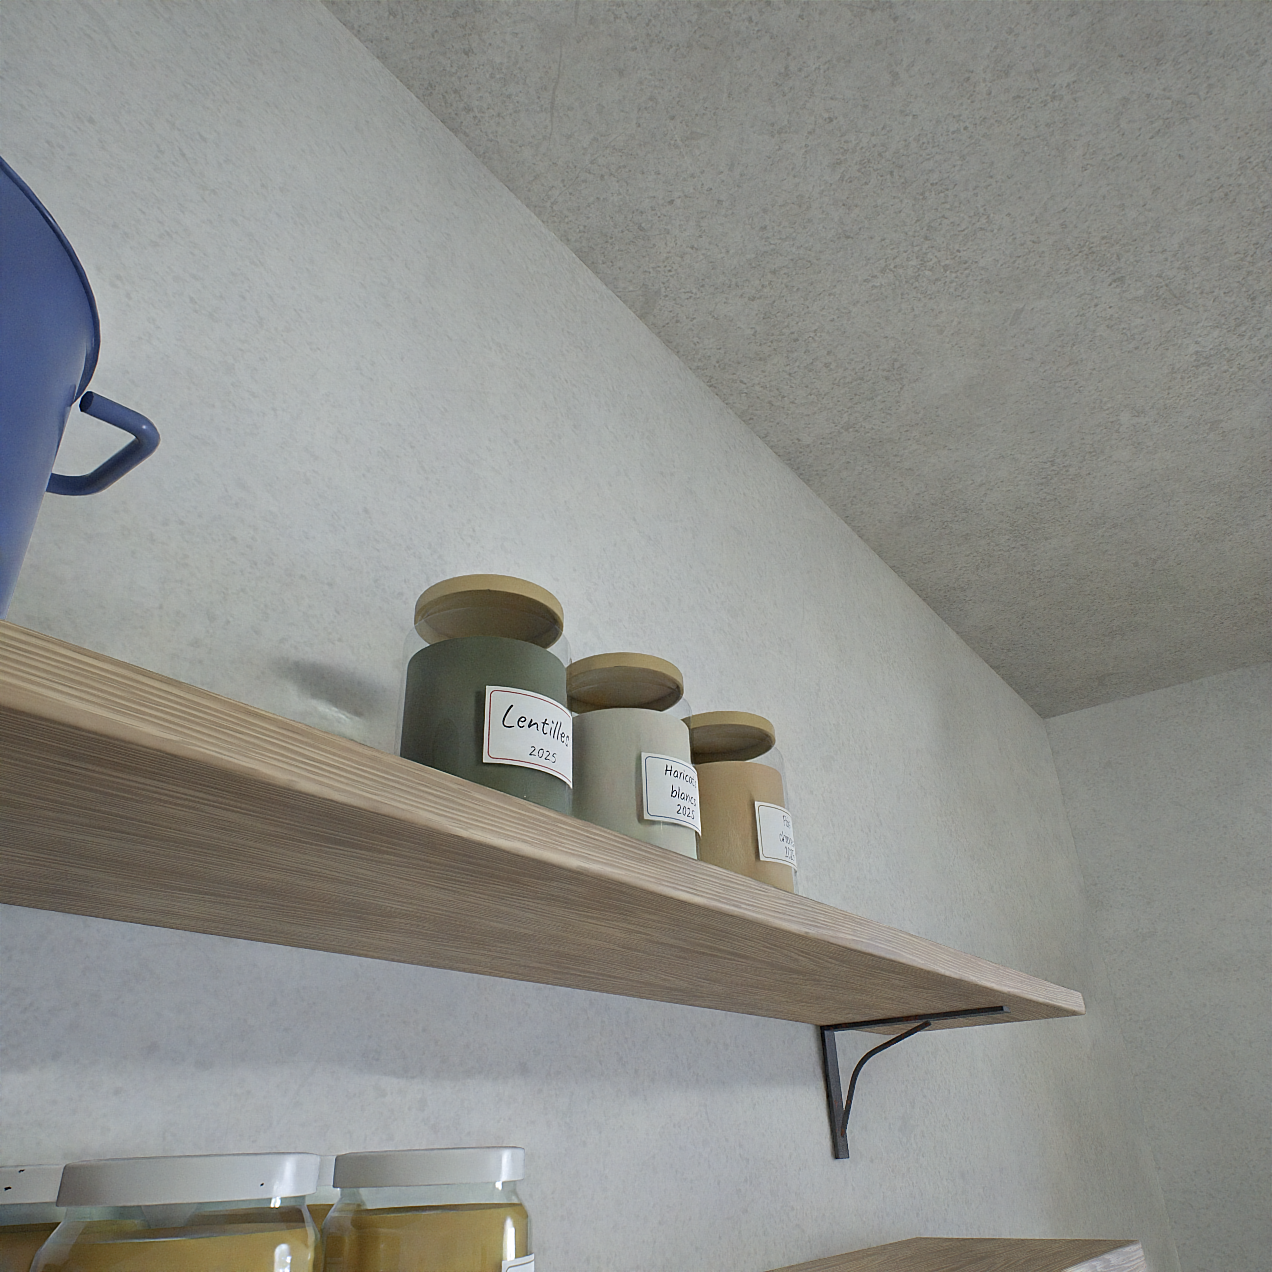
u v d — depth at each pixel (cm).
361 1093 57.1
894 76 96.2
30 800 32.6
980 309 123.7
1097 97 98.9
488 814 39.4
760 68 95.0
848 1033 108.8
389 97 92.4
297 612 64.3
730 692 111.3
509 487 88.5
